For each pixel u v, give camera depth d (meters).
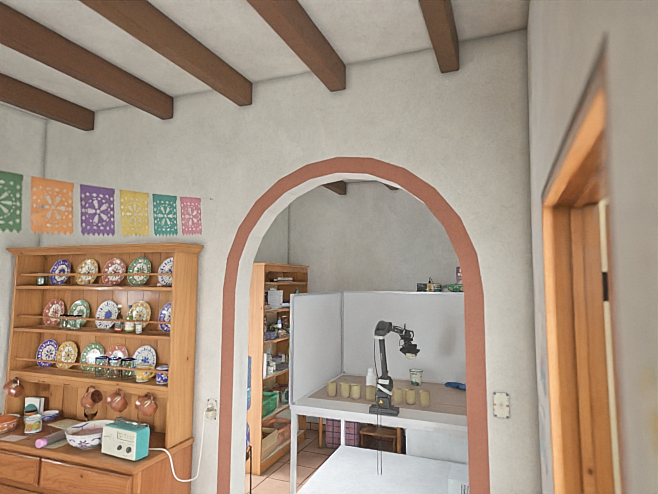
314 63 2.113
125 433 2.296
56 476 2.404
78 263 3.052
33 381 2.860
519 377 1.976
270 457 4.245
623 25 0.432
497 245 2.051
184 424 2.544
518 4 1.898
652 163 0.352
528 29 1.962
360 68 2.382
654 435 0.367
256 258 4.868
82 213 1.876
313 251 5.448
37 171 3.241
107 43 2.228
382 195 5.164
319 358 3.770
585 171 0.941
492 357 2.024
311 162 2.452
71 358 2.980
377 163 2.304
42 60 2.125
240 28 2.076
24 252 2.956
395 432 4.574
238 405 2.582
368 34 2.118
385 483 3.428
